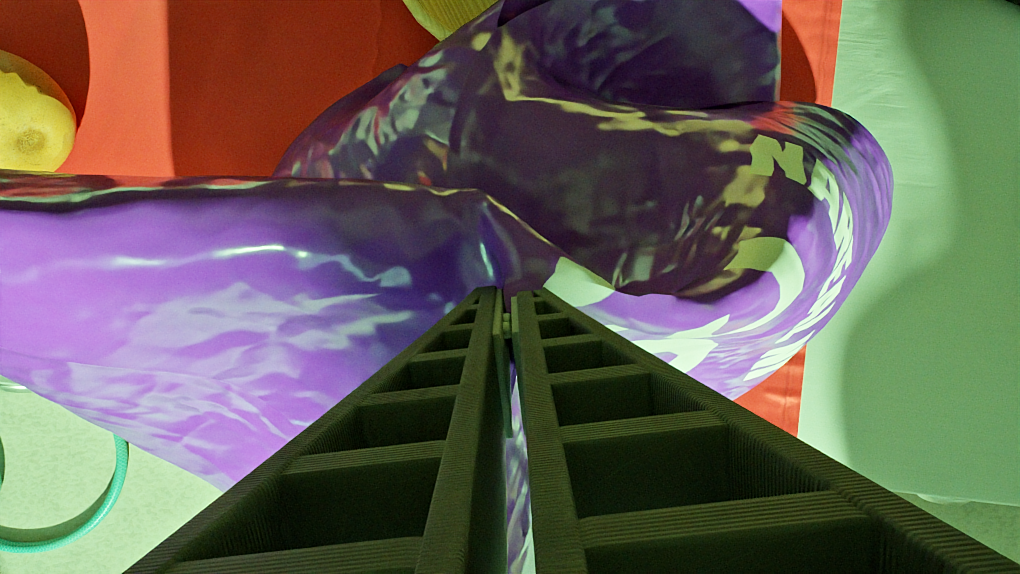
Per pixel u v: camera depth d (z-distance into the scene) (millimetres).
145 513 1104
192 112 300
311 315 135
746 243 150
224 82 300
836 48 293
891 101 292
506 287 109
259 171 299
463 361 73
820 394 290
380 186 121
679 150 184
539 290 107
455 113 211
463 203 123
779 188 163
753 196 163
